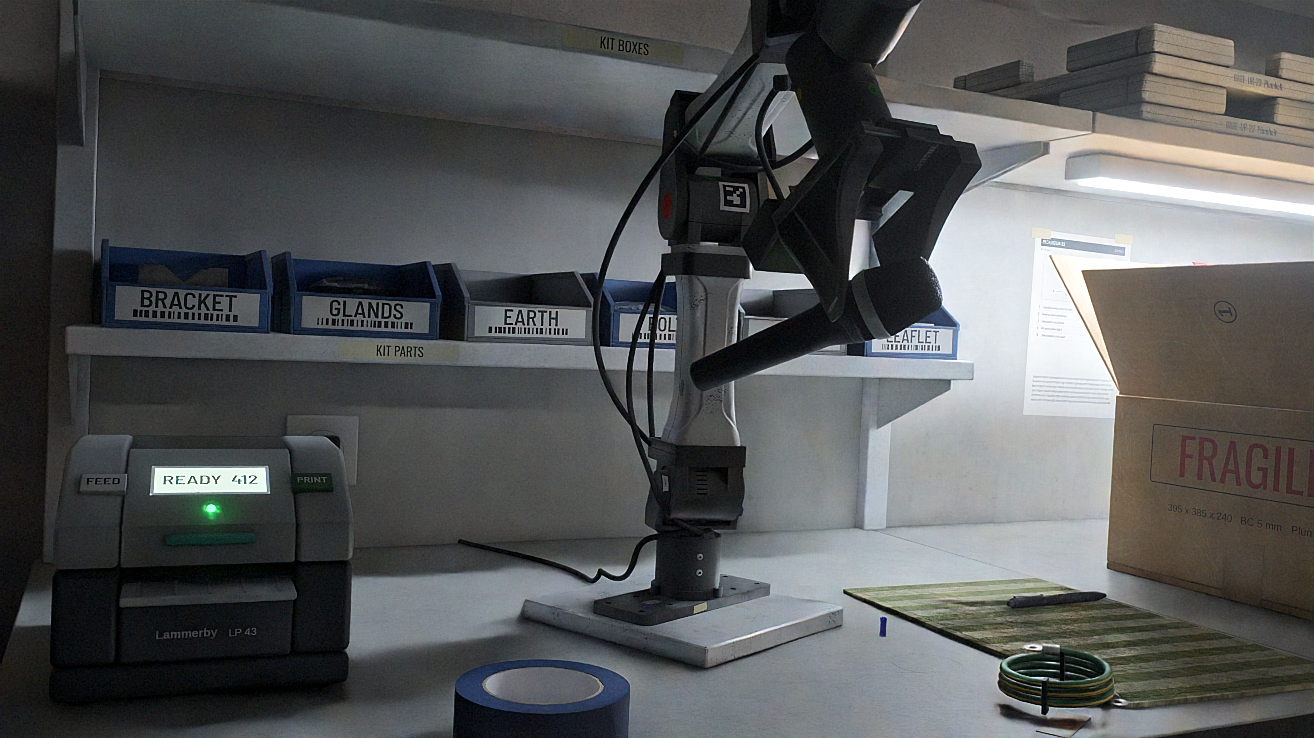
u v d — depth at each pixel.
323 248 1.362
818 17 0.791
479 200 1.441
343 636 0.853
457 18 1.014
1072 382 1.879
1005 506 1.831
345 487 0.885
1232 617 1.235
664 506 1.060
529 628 1.060
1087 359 1.891
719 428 1.061
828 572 1.377
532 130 1.466
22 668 0.877
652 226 1.544
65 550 0.780
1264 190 1.595
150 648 0.803
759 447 1.631
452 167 1.424
